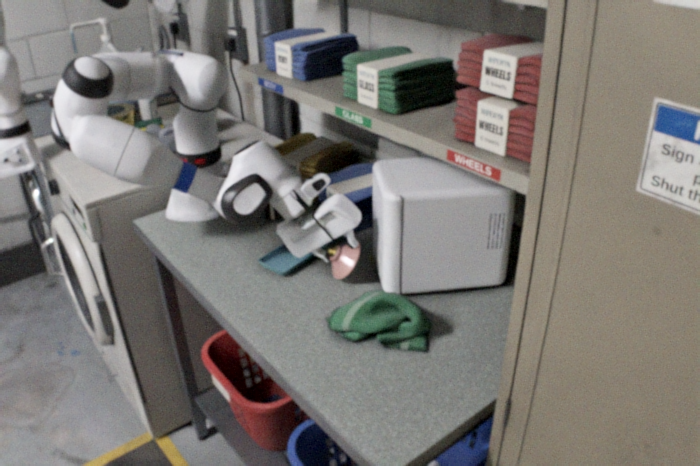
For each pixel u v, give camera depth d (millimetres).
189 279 1386
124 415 2167
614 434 783
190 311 1944
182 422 2099
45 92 2561
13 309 2755
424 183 1224
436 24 1422
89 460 1974
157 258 1680
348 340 1187
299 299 1312
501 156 1056
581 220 724
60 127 1163
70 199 1723
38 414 2159
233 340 1877
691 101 565
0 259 2867
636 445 757
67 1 2632
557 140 715
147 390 1945
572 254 751
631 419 752
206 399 1960
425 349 1149
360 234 1558
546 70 694
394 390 1062
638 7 577
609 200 682
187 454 2010
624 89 621
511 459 984
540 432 905
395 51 1384
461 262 1274
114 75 1238
